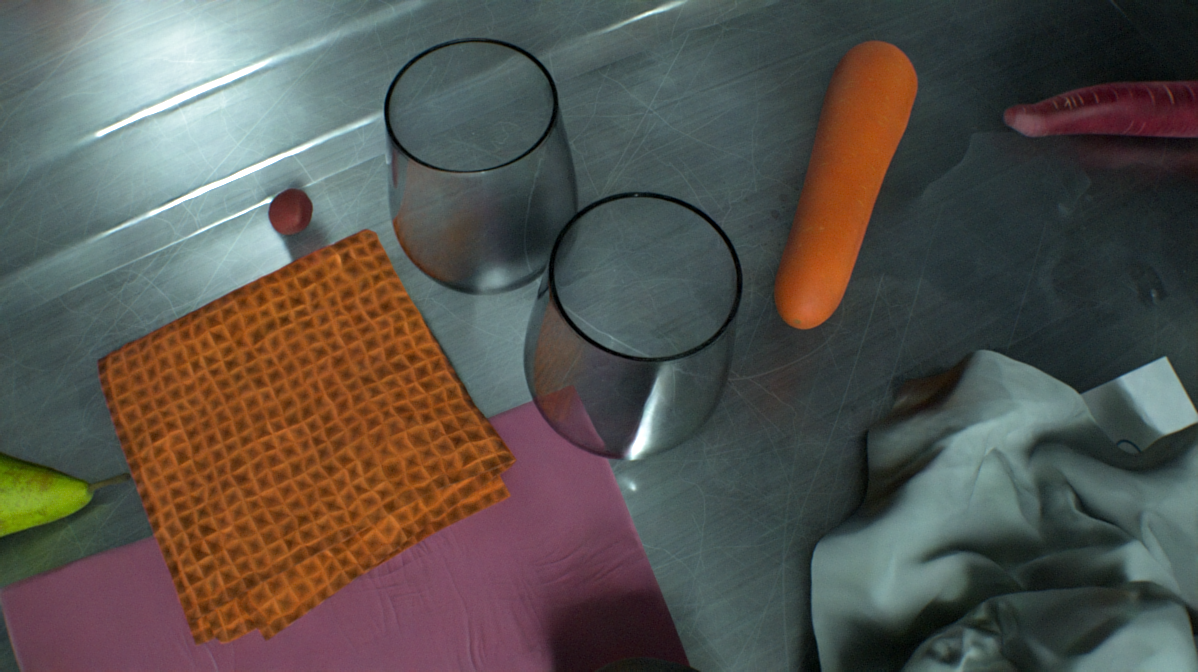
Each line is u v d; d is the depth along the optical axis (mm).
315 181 471
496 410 418
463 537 392
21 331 433
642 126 488
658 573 387
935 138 489
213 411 404
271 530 378
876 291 447
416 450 390
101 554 384
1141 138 494
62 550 385
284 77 477
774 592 383
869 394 423
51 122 438
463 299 443
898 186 474
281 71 479
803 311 379
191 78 464
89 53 416
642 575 385
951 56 516
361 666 367
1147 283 451
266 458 395
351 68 480
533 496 400
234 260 451
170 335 418
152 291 443
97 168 452
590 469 405
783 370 428
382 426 395
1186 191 478
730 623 378
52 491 375
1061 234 463
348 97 471
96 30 407
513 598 381
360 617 376
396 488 384
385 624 375
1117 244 461
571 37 490
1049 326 439
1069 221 467
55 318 436
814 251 386
